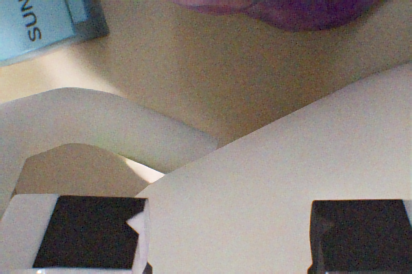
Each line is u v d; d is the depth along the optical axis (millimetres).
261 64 382
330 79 369
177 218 203
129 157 293
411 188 172
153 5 400
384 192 174
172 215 205
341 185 180
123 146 289
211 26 389
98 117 285
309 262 173
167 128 288
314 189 184
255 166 200
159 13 400
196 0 272
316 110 252
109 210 93
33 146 261
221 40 388
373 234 88
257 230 186
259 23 378
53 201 95
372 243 87
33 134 259
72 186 444
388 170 177
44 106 267
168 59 403
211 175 207
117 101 290
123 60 414
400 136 181
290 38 373
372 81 298
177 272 193
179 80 402
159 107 410
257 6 342
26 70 442
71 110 276
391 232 89
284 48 376
